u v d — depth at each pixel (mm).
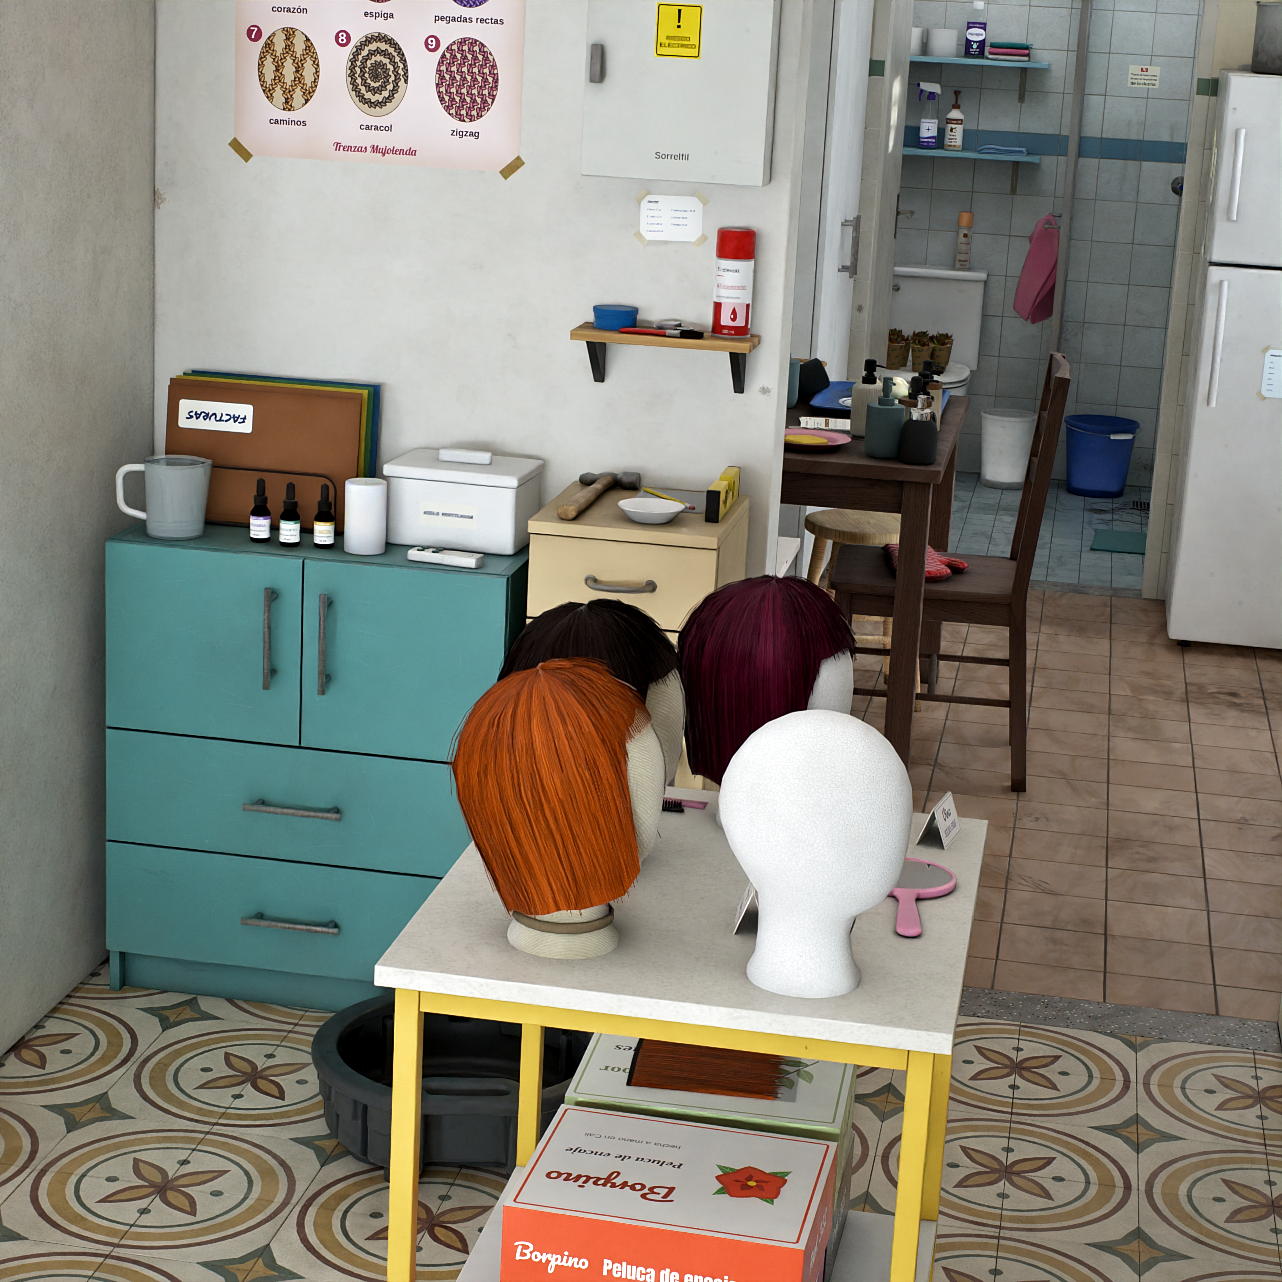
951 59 9068
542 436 4338
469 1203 3673
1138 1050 4339
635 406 4296
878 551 5995
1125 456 9202
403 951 2575
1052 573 7961
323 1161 3778
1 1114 3876
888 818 2468
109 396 4239
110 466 4273
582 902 2529
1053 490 9331
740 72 4032
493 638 4060
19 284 3841
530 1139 3258
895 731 5604
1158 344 9346
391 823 4170
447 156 4251
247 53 4271
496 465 4228
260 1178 3715
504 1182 3743
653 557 3969
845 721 2483
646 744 2540
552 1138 2811
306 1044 4186
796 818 2444
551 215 4244
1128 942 4840
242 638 4140
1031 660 6889
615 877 2520
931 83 9177
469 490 4166
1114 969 4700
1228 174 6710
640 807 2539
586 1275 2651
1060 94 9198
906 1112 2486
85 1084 3994
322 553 4130
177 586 4139
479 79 4210
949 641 7050
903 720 5594
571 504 3999
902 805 2483
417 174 4269
